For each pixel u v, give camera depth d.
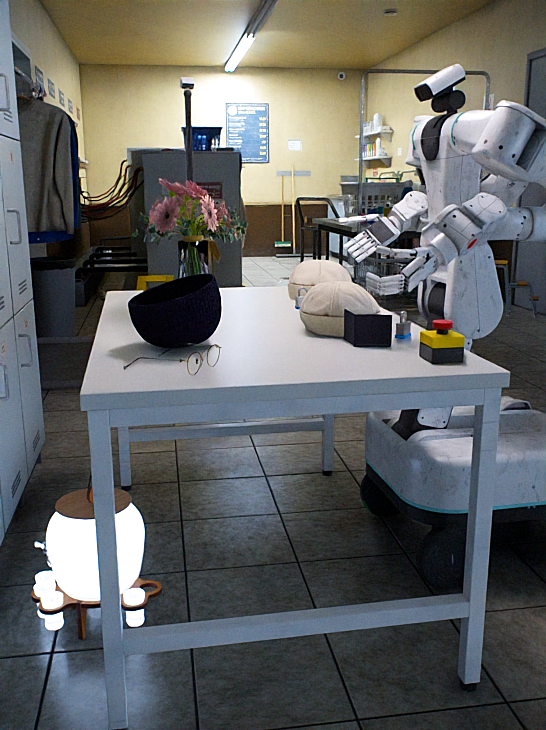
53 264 4.971
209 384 1.311
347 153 10.834
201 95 10.331
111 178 10.413
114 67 10.072
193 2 6.672
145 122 10.303
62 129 3.729
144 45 8.713
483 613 1.522
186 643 1.415
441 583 1.937
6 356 2.200
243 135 10.542
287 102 10.531
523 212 1.707
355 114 10.717
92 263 7.800
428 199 1.976
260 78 10.397
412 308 4.130
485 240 1.704
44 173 3.771
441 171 1.871
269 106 10.507
